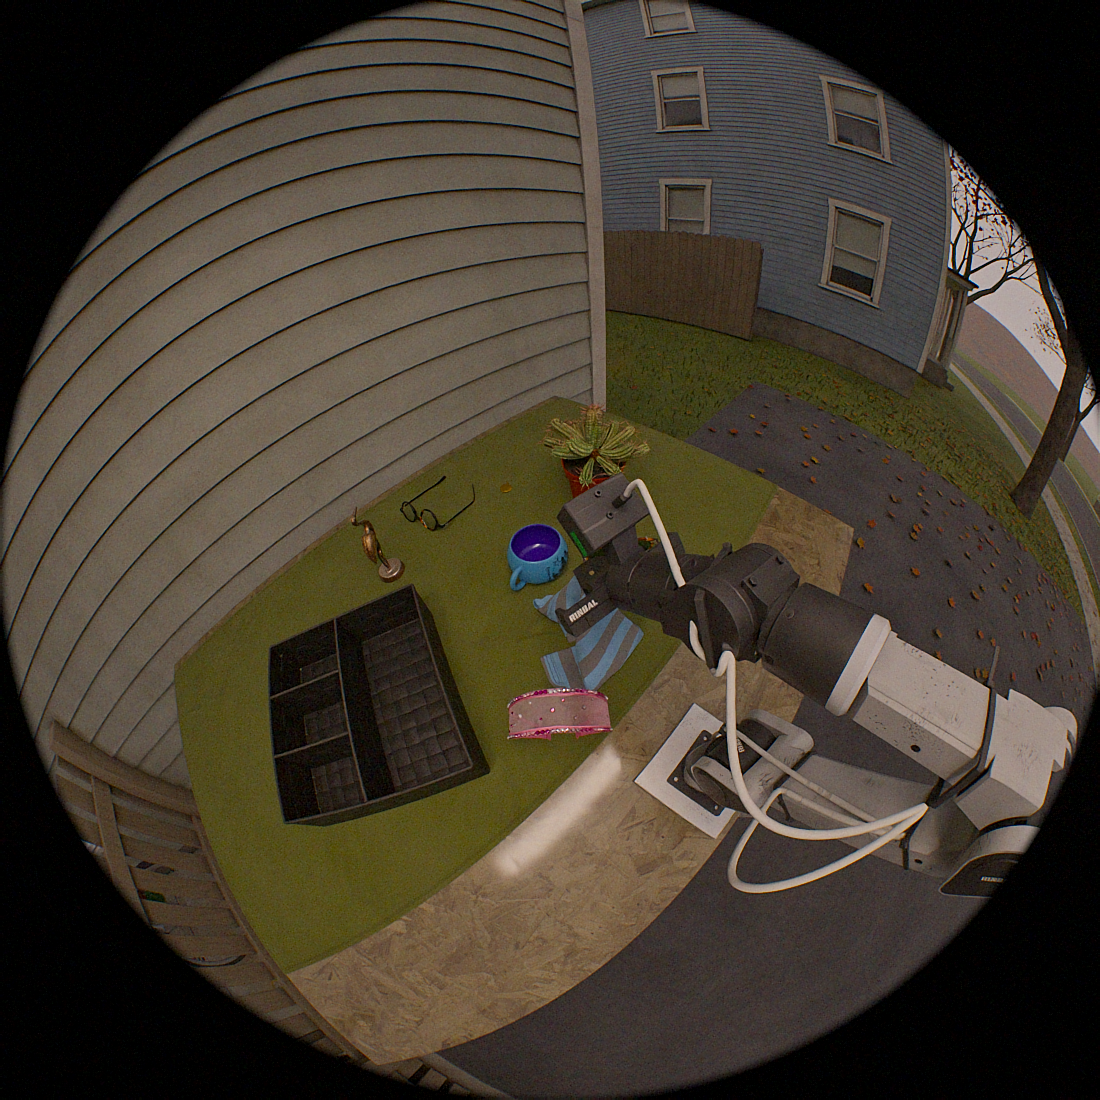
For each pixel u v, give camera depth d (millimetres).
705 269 4214
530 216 732
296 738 392
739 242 3509
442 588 616
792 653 145
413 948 213
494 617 569
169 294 244
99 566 302
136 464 344
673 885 276
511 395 1095
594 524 279
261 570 717
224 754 372
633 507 292
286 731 377
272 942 143
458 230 641
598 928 246
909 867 68
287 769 331
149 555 433
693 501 723
